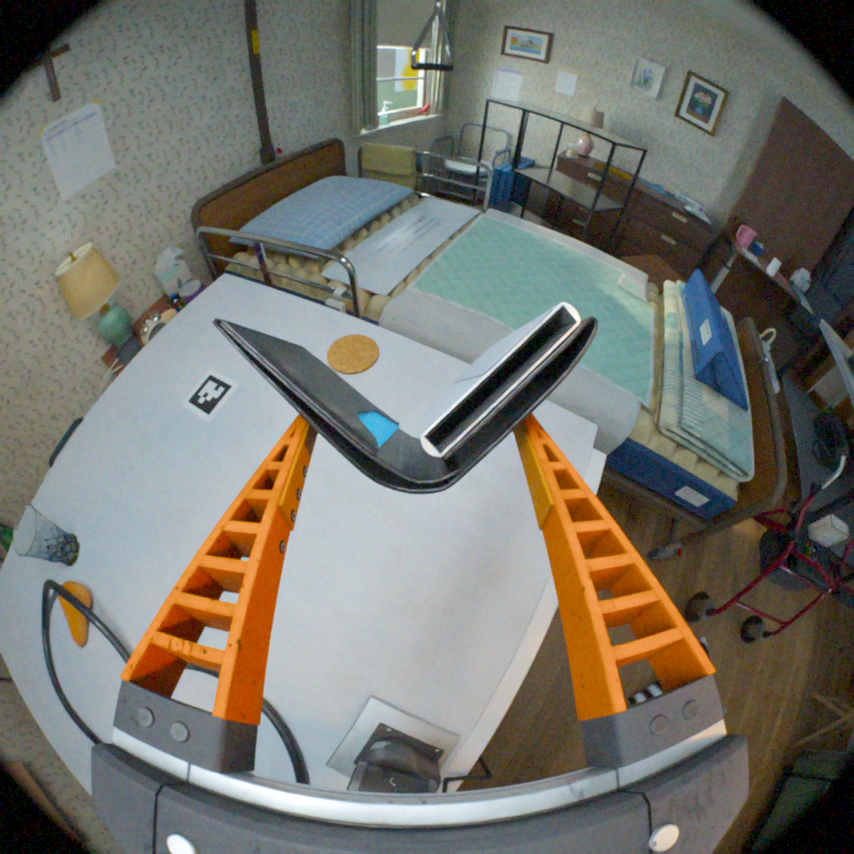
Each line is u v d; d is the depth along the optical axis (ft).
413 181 4.729
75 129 1.114
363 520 1.606
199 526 1.512
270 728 1.055
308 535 1.550
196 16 1.124
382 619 1.380
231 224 3.576
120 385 1.928
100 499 1.497
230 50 1.880
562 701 3.150
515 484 1.736
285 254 3.644
